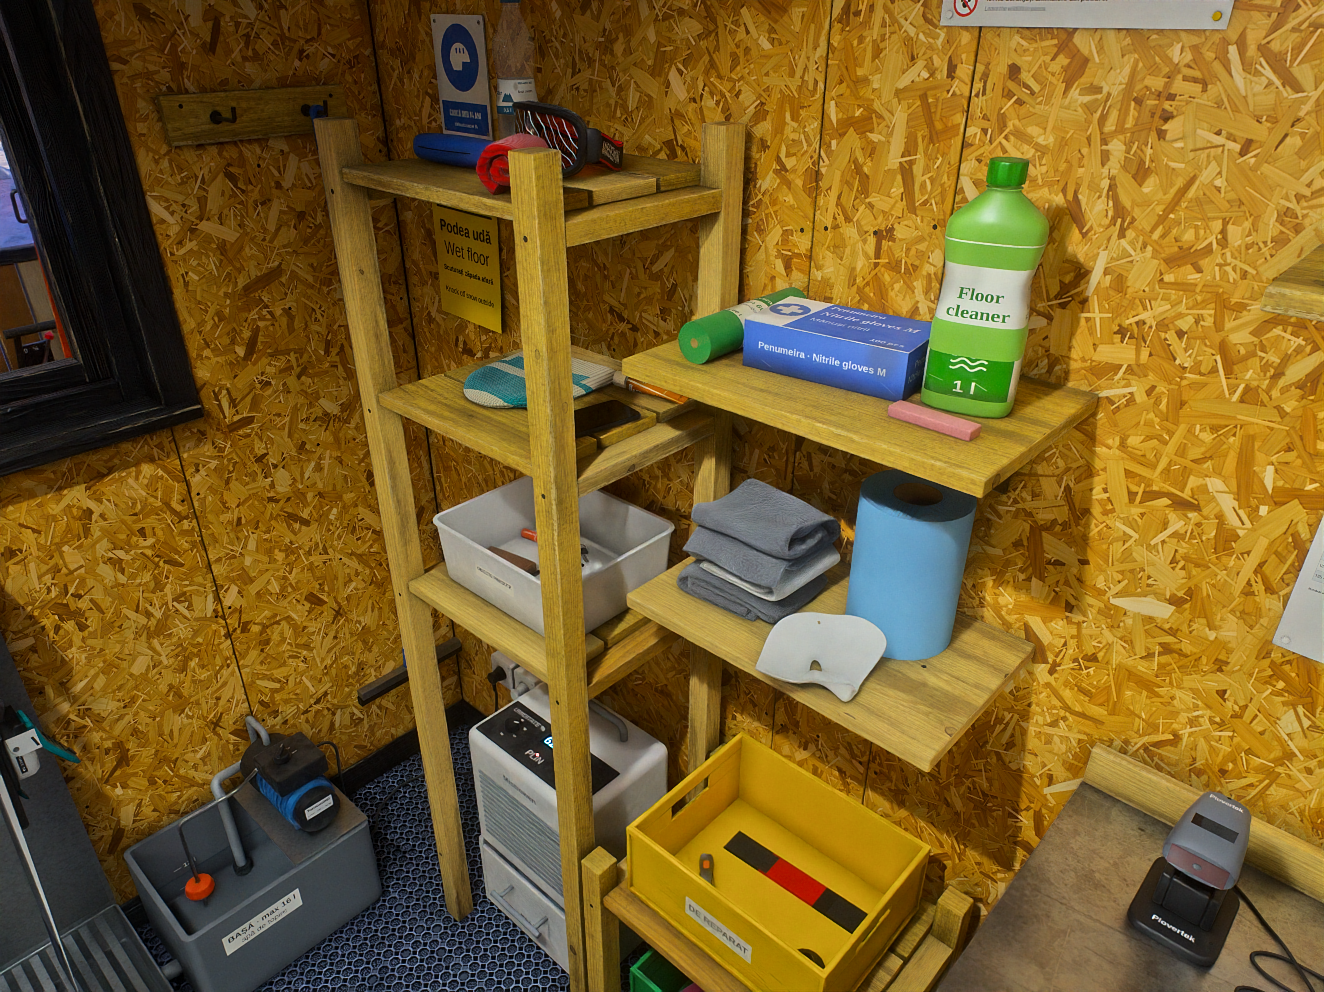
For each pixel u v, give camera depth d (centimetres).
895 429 99.6
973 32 103.9
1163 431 105.3
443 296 194.1
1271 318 94.3
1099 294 104.7
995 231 93.0
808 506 133.1
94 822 191.1
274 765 193.6
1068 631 122.6
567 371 115.3
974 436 97.0
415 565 163.1
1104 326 105.5
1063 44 98.2
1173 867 104.9
